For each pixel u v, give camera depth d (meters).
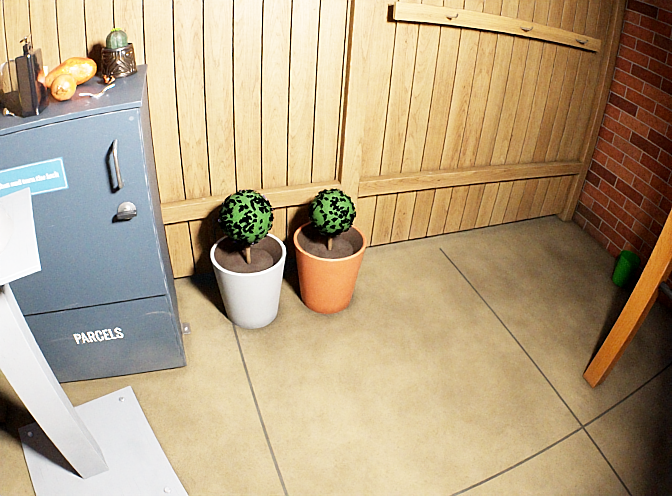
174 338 1.445
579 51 1.905
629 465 1.191
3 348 0.755
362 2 1.437
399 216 2.129
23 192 0.822
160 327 1.398
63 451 0.995
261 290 1.615
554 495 1.145
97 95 1.008
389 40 1.601
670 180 1.800
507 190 2.286
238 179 1.740
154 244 1.202
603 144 2.229
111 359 1.405
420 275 2.075
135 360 1.444
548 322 1.835
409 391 1.533
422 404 1.486
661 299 1.942
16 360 0.790
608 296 1.990
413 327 1.799
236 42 1.425
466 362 1.649
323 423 1.410
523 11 1.683
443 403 1.489
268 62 1.508
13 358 0.782
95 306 1.263
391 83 1.714
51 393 0.891
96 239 1.126
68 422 0.964
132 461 1.194
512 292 2.000
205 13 1.326
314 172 1.839
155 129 1.504
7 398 1.291
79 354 1.344
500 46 1.760
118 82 1.114
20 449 1.134
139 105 0.968
